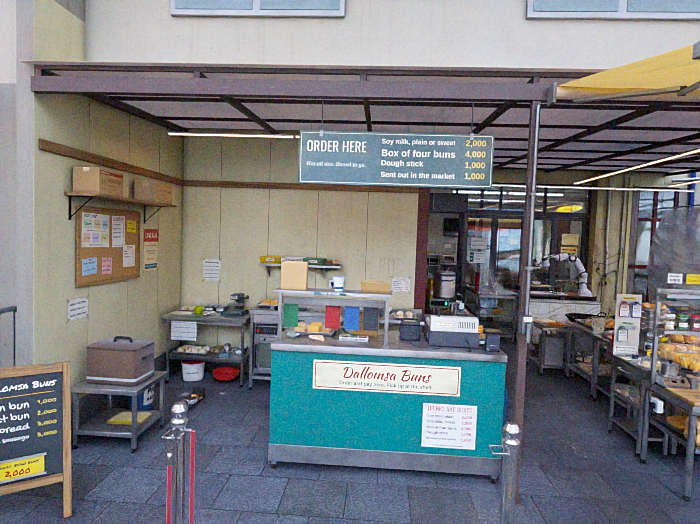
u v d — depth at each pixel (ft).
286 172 17.152
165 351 16.498
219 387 15.911
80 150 11.328
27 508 8.760
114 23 11.376
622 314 12.980
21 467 8.264
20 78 9.841
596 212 27.039
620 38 10.652
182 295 17.637
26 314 10.100
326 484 9.984
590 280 27.456
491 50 10.846
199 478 10.039
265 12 11.002
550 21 10.730
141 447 11.359
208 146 17.284
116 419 11.686
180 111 14.319
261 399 14.915
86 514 8.644
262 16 11.081
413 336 11.083
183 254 17.554
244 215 17.331
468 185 9.979
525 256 9.284
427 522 8.778
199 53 11.282
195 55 11.290
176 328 15.805
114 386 11.203
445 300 10.604
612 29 10.653
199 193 17.396
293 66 9.377
